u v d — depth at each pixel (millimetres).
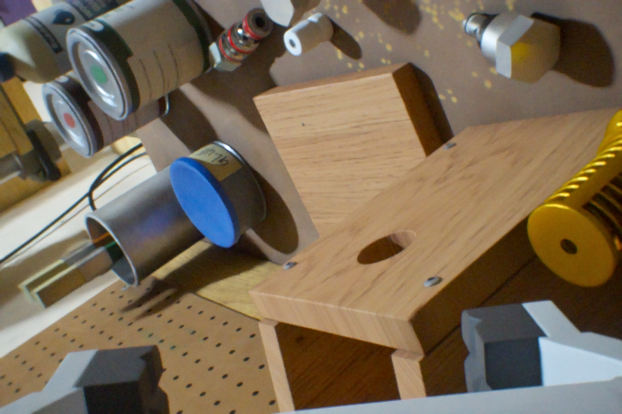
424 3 511
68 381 124
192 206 863
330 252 446
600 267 329
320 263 438
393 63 564
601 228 318
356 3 559
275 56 672
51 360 881
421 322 338
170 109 886
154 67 702
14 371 891
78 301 1074
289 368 445
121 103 701
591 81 449
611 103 447
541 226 341
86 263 887
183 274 959
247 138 788
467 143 508
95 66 712
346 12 573
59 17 768
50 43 754
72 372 127
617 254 321
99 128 826
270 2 531
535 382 123
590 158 397
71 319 955
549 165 413
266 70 694
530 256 373
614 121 377
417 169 508
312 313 402
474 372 135
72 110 810
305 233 805
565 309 386
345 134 621
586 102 459
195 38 720
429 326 341
